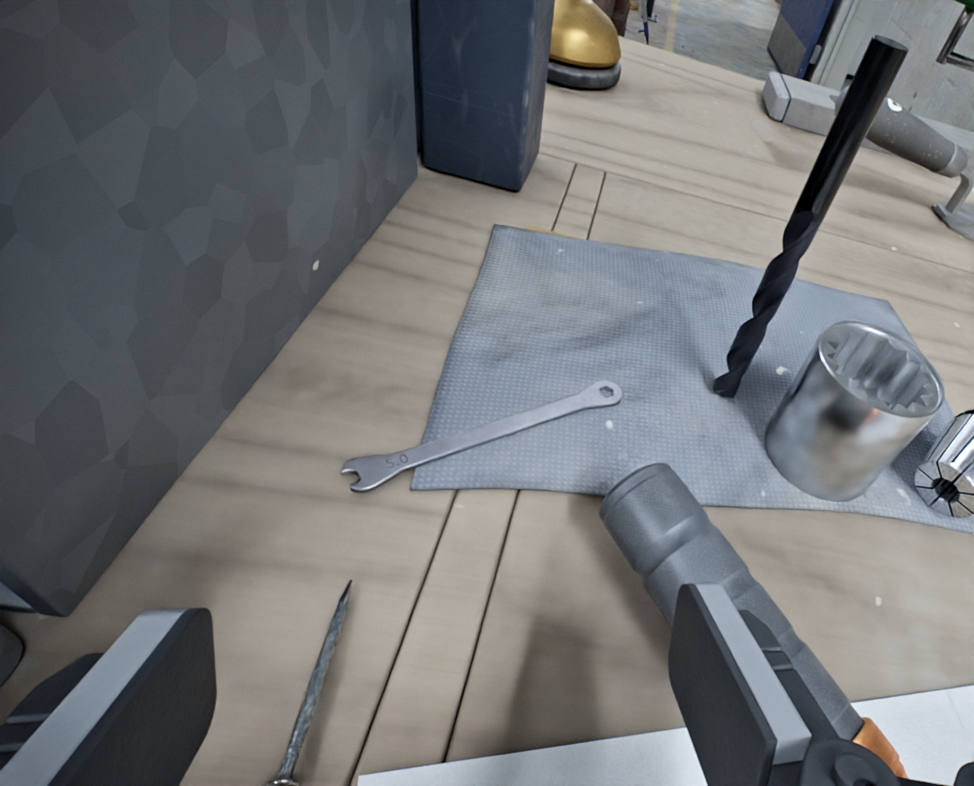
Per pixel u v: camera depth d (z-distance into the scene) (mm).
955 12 2099
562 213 300
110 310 122
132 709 67
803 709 85
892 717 162
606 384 219
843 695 136
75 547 126
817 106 482
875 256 364
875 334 208
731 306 280
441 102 268
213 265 151
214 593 140
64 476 119
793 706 80
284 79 163
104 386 124
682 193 352
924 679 174
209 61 134
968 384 292
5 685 119
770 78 507
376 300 222
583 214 305
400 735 131
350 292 221
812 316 294
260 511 156
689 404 226
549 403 208
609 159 358
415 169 280
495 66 257
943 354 305
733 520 196
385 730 131
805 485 208
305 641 138
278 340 190
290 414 179
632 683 151
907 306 330
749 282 300
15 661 119
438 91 265
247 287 167
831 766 70
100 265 117
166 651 74
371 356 203
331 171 201
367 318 214
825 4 3437
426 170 294
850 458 193
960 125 1908
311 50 173
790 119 489
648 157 375
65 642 126
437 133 279
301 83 172
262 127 158
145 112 120
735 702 83
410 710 134
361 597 148
